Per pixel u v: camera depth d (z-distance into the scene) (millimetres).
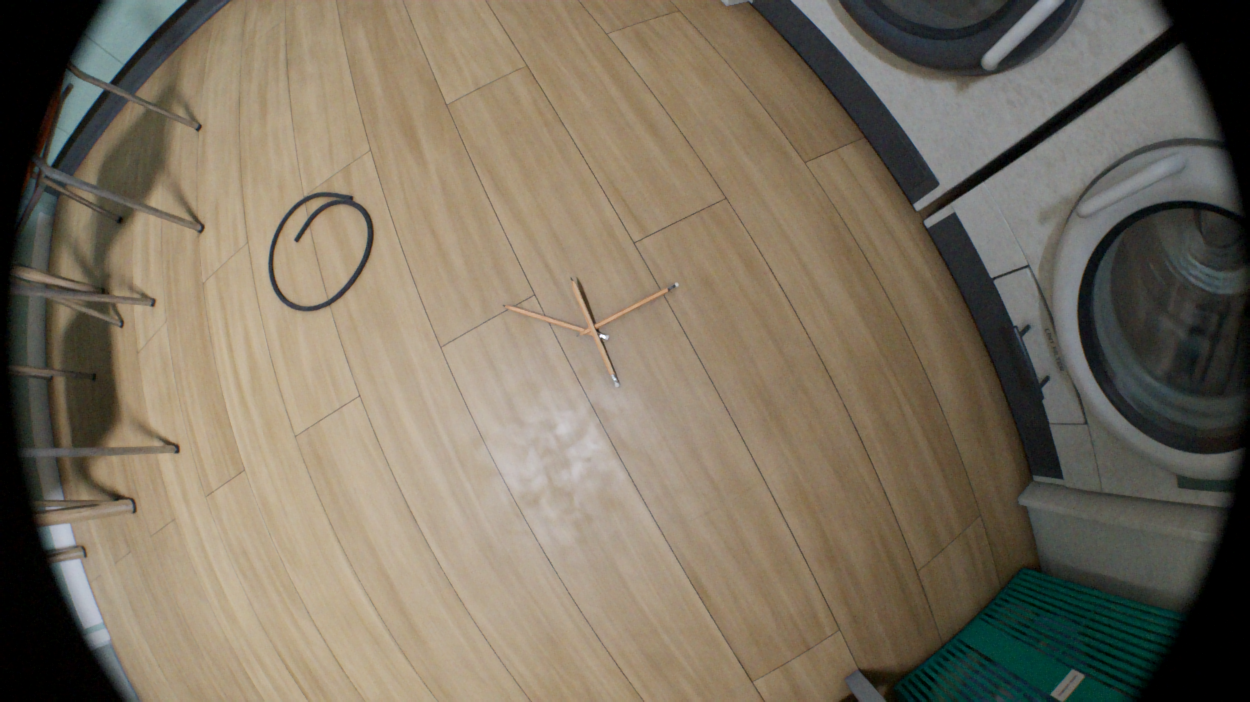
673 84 724
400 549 598
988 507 609
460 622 581
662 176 693
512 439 629
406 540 600
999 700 383
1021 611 491
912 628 576
